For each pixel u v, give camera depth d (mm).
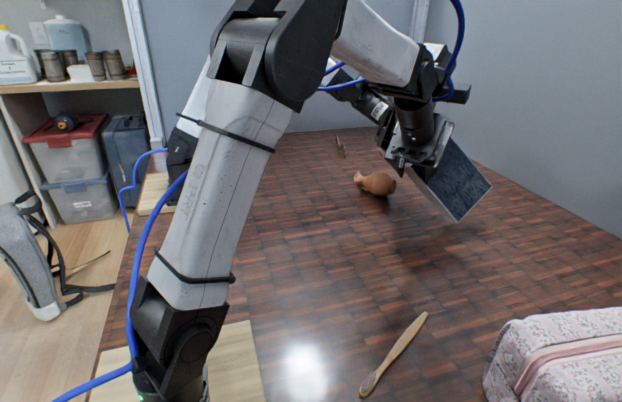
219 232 296
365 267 602
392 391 401
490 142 990
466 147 1087
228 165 278
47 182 1836
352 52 347
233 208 298
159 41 1006
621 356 307
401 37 396
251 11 287
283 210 770
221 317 322
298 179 915
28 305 1342
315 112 1267
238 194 297
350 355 444
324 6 266
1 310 1384
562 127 780
